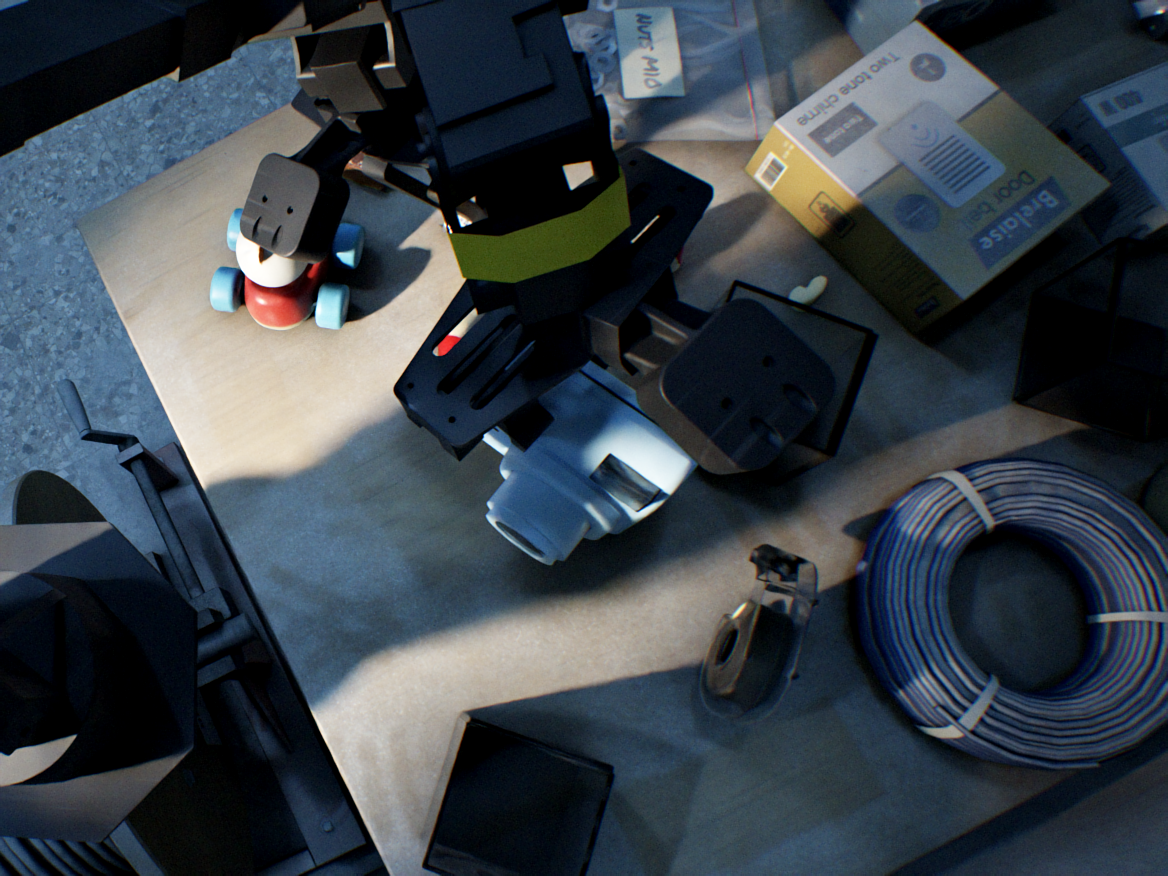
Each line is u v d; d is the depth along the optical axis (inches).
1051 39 20.44
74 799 21.16
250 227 17.96
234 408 23.07
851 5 21.19
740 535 19.53
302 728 48.99
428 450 21.66
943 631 16.64
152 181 25.33
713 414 10.86
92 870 35.64
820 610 18.76
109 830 20.79
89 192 62.17
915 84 18.91
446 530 21.09
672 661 19.24
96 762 21.26
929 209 18.20
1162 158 17.42
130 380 57.86
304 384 22.79
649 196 13.60
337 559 21.52
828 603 18.75
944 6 19.33
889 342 19.73
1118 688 15.64
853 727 18.04
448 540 21.03
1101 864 14.74
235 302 23.05
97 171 62.46
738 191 21.41
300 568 21.67
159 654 21.56
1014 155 18.02
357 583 21.27
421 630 20.67
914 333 19.55
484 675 20.10
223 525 22.40
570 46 9.59
